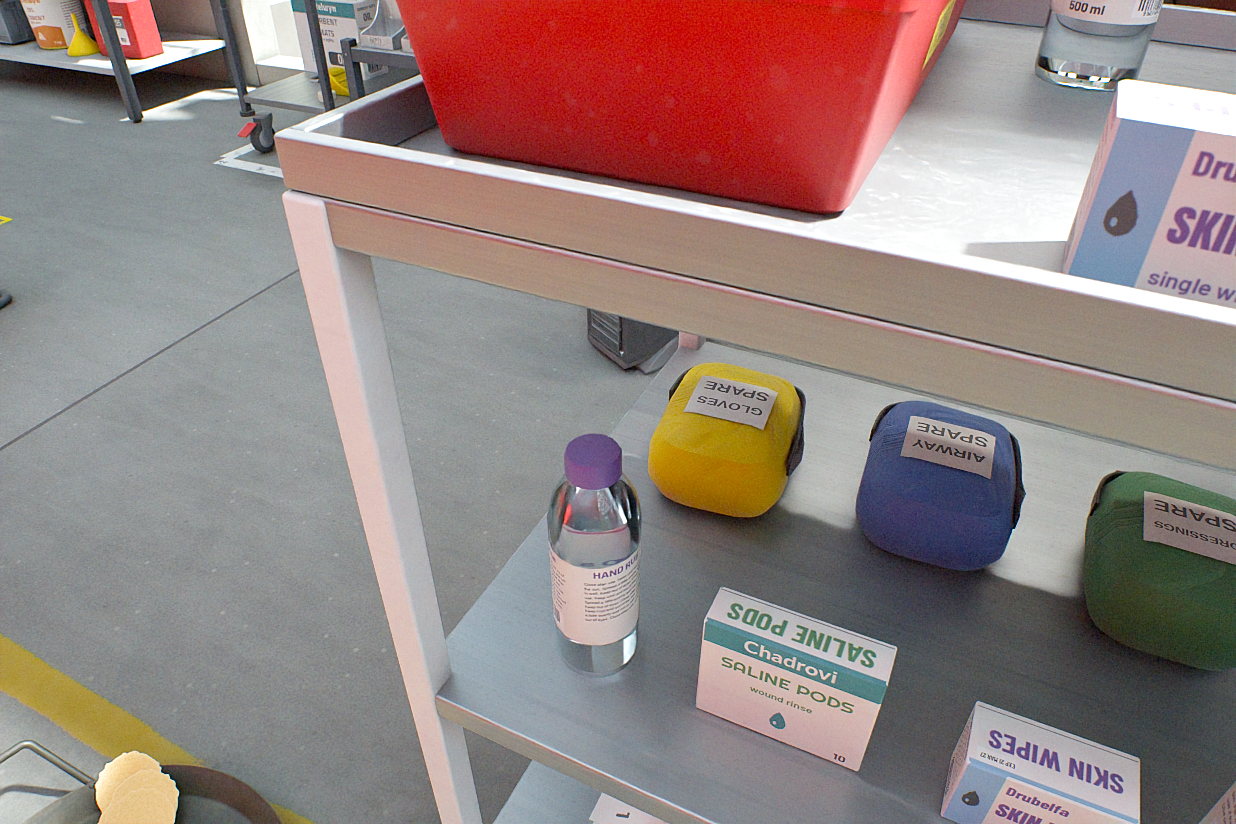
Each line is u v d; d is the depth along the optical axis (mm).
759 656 505
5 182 2691
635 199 289
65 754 1066
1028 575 658
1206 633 551
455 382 1751
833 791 516
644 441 796
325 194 353
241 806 1001
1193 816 498
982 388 268
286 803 1018
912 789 516
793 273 276
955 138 417
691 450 680
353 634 1228
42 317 1976
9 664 1177
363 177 338
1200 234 259
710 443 681
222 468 1529
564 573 525
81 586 1298
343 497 1467
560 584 536
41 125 3170
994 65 534
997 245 318
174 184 2653
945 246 317
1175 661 581
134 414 1662
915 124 434
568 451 493
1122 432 255
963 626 618
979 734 479
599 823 768
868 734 500
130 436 1605
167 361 1818
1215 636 549
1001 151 403
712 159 340
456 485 1492
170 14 3555
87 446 1580
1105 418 255
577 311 1988
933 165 386
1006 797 466
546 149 373
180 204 2521
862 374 285
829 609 632
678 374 887
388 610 527
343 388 419
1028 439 798
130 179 2694
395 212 343
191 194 2584
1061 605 634
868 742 543
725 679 532
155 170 2756
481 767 1059
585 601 532
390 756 1071
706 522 708
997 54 558
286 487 1487
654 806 518
